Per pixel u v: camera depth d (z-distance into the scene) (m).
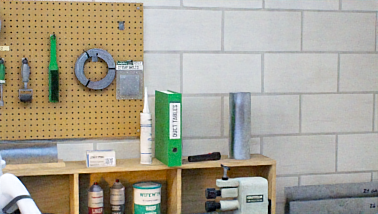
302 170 3.416
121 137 3.154
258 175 3.286
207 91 3.245
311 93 3.392
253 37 3.282
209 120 3.261
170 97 2.916
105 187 3.120
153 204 3.023
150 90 3.171
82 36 3.047
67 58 3.038
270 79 3.324
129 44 3.107
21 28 2.974
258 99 3.318
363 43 3.441
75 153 3.104
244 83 3.292
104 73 3.089
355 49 3.432
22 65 2.964
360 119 3.476
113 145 3.148
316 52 3.379
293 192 3.351
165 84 3.187
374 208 3.405
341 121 3.448
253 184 2.653
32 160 2.883
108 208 3.132
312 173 3.433
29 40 2.987
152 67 3.163
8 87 2.982
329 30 3.384
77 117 3.074
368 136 3.498
